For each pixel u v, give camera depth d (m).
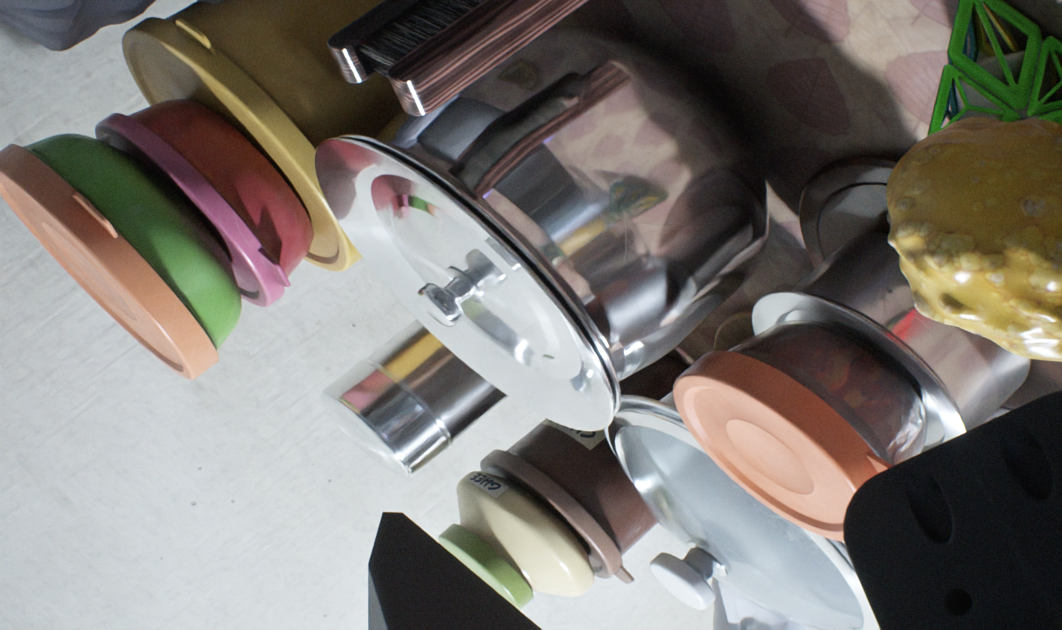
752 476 0.594
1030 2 0.428
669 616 1.075
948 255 0.326
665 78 0.578
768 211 0.616
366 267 0.934
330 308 0.926
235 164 0.682
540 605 1.023
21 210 0.741
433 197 0.579
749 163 0.592
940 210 0.327
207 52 0.664
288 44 0.676
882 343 0.534
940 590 0.194
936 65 0.485
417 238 0.625
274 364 0.914
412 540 0.100
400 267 0.683
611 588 1.049
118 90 0.849
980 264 0.323
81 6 0.682
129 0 0.700
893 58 0.500
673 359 0.875
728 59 0.580
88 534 0.873
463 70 0.508
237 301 0.703
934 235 0.328
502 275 0.581
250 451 0.913
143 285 0.646
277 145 0.663
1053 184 0.320
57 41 0.690
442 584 0.089
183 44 0.668
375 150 0.559
